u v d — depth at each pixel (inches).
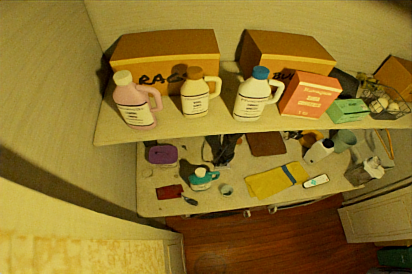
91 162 23.06
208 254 68.31
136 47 21.57
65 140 17.44
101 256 11.97
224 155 40.18
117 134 24.47
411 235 41.93
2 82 8.60
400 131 49.26
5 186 4.91
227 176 44.61
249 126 26.40
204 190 42.80
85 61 20.88
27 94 11.43
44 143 14.00
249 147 48.37
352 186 45.72
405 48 28.24
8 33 7.88
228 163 45.64
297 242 72.08
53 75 14.65
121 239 15.36
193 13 22.76
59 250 7.70
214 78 21.02
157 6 20.67
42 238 6.75
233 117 26.56
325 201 80.51
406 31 23.91
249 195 43.00
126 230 16.94
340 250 70.99
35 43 11.06
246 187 43.77
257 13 23.59
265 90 20.96
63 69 16.22
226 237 71.62
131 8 20.07
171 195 41.28
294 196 43.56
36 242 6.44
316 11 22.86
